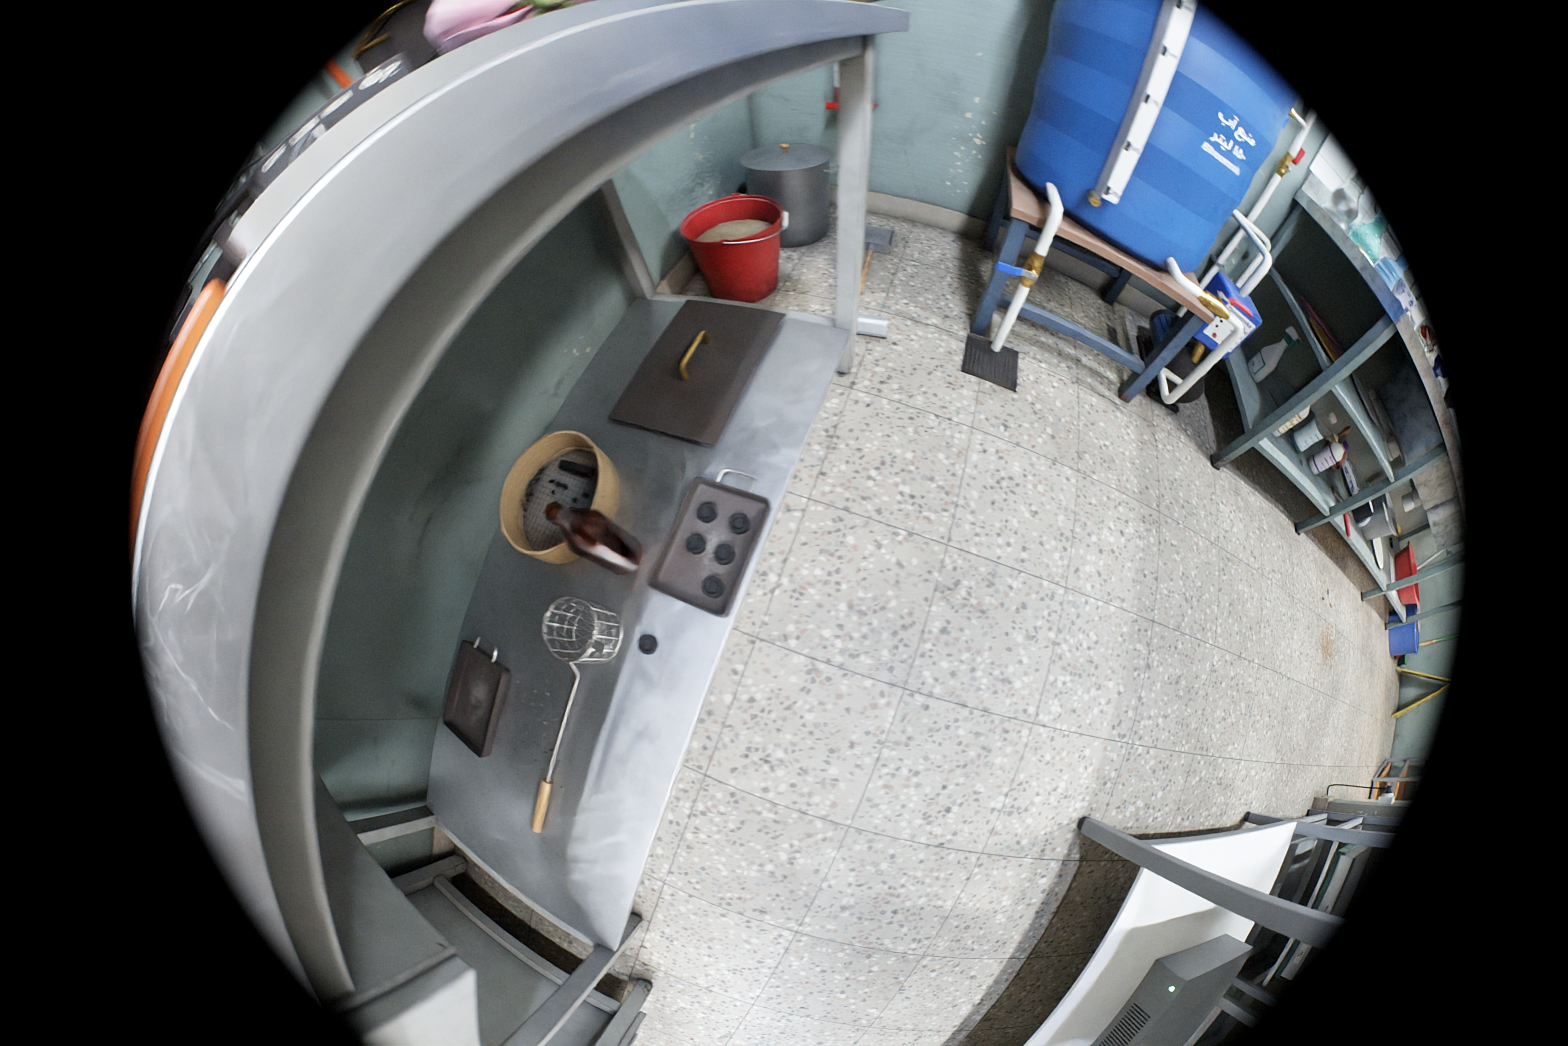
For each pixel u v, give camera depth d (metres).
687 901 0.605
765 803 0.674
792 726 0.718
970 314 0.988
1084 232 0.546
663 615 0.631
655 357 0.767
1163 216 0.384
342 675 0.365
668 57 0.062
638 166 0.647
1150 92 0.171
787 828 0.657
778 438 0.710
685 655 0.611
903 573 0.791
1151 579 0.745
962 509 0.822
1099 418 0.876
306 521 0.055
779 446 0.705
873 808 0.660
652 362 0.763
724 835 0.655
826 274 1.053
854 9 0.111
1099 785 0.621
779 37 0.090
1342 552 0.655
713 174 0.909
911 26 0.434
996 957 0.506
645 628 0.626
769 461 0.698
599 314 0.811
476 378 0.558
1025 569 0.777
